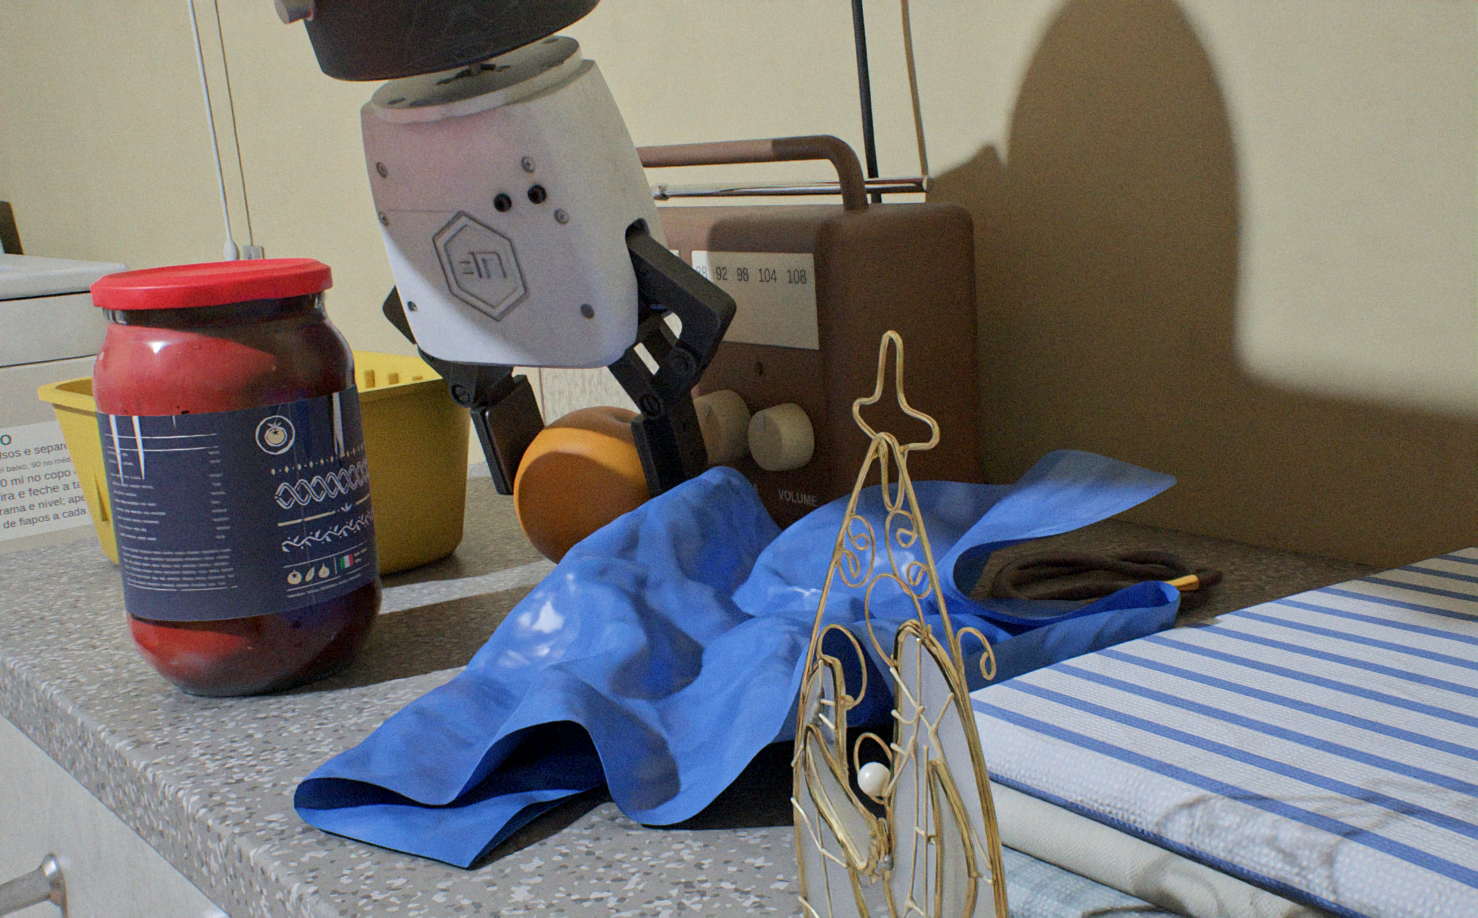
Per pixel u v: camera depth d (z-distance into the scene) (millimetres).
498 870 407
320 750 500
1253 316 636
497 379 668
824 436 653
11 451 1545
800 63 822
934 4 742
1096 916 339
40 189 1935
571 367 605
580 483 635
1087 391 708
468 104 560
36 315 1547
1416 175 576
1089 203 690
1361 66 586
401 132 589
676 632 526
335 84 1259
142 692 570
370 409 671
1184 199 652
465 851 413
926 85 755
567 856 412
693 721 478
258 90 1379
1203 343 657
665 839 417
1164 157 657
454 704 486
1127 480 474
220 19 1415
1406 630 412
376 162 604
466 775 453
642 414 622
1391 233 587
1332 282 608
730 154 729
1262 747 345
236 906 449
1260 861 310
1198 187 646
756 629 492
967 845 272
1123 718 365
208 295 523
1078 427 716
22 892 669
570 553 541
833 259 636
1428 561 472
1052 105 697
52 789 667
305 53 1292
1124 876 340
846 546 571
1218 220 642
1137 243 674
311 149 1316
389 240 620
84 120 1759
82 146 1781
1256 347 638
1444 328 578
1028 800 361
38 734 602
